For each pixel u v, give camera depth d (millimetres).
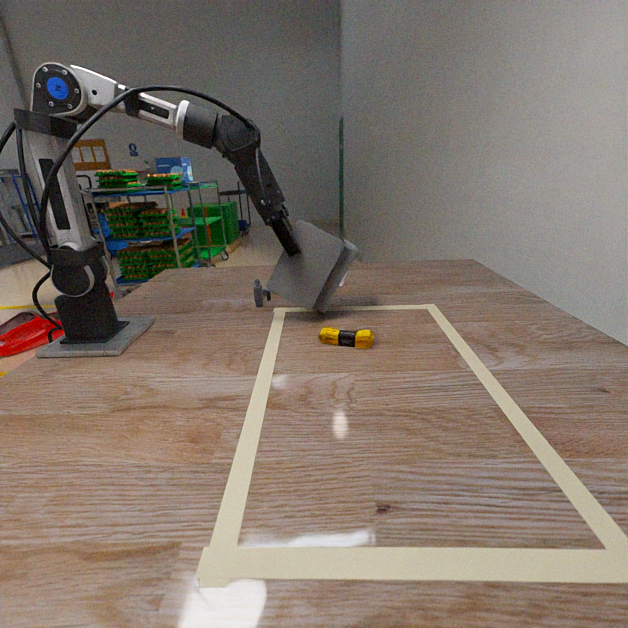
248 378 514
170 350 606
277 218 584
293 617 237
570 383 472
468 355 550
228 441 394
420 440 384
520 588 248
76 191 568
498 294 801
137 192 3225
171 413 444
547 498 313
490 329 634
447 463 353
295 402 456
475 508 306
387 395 463
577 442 373
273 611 240
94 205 3080
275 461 364
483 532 286
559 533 284
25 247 548
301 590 251
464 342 591
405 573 259
